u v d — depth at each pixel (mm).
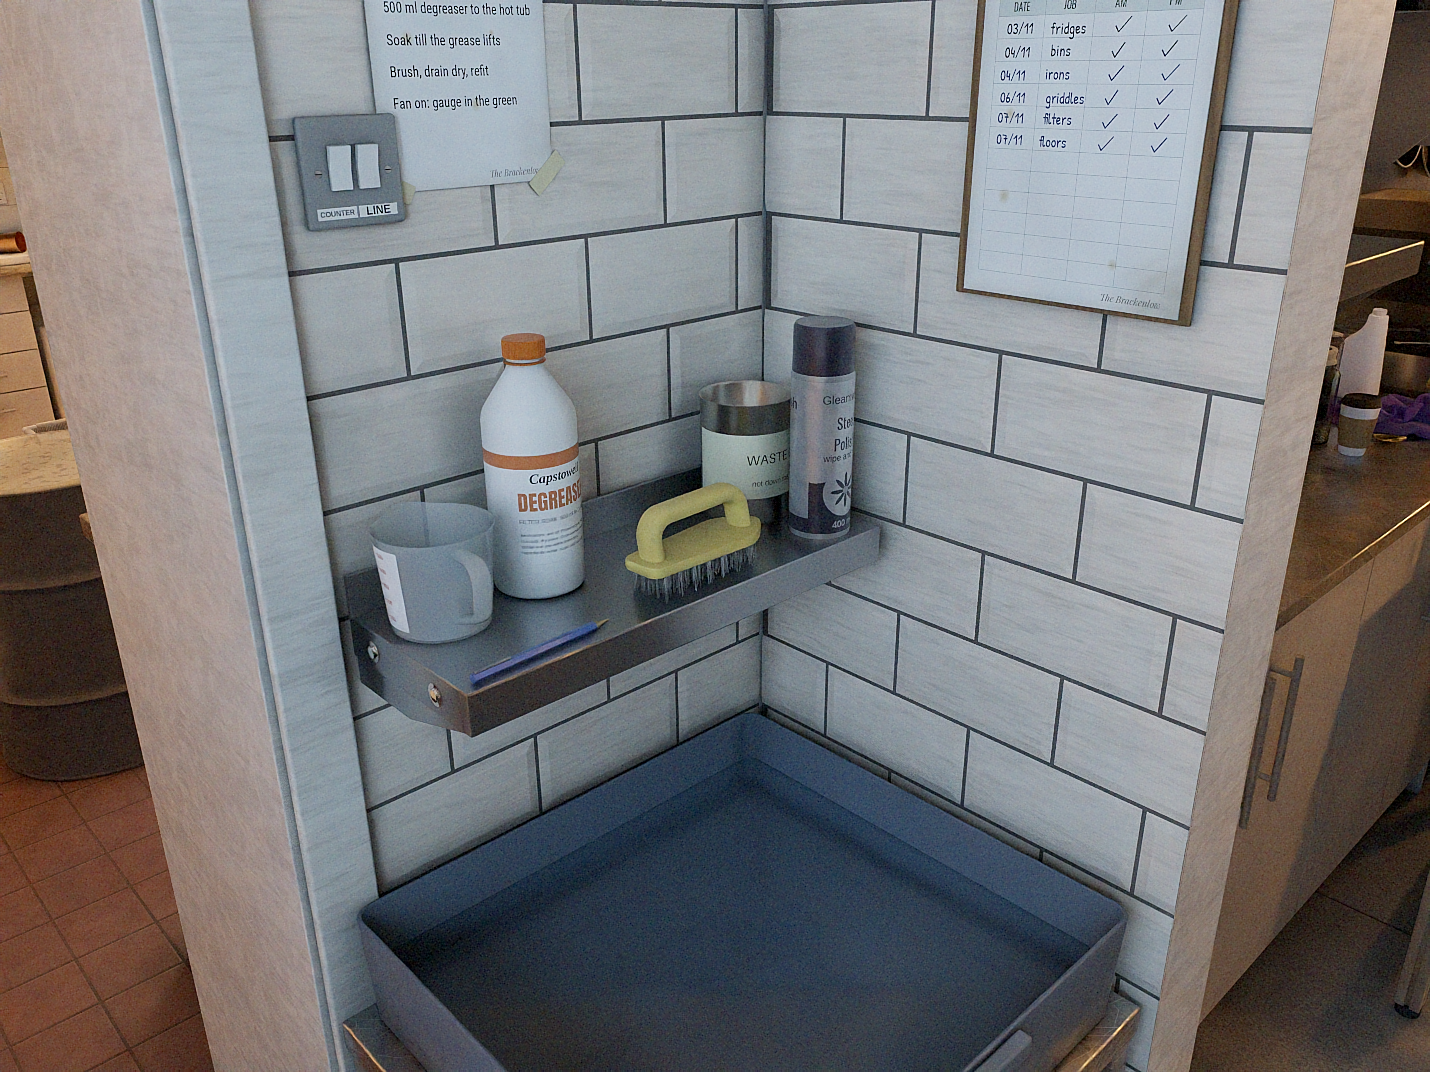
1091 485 1062
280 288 909
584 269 1125
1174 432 987
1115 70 931
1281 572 1062
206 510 987
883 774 1366
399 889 1143
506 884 1235
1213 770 1081
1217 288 928
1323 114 853
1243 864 1788
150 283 938
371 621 1031
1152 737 1083
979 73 1022
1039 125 991
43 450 2820
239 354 901
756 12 1186
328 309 956
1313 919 2281
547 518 1037
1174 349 968
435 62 960
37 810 2659
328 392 978
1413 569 2012
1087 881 1186
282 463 949
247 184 871
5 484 2592
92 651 2681
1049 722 1168
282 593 980
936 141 1084
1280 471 991
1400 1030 2019
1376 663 2011
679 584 1067
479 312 1055
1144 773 1100
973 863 1233
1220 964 1849
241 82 848
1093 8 931
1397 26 1661
